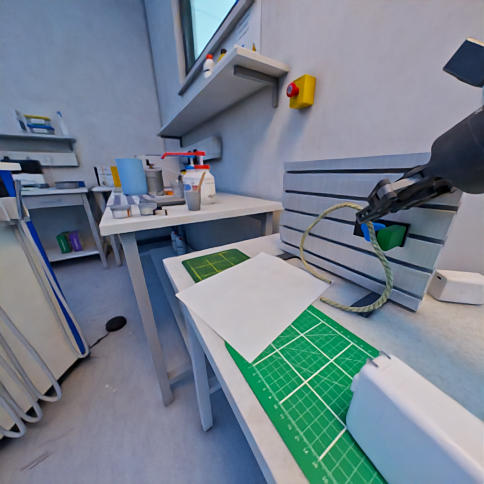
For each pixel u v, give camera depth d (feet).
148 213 2.101
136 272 2.091
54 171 7.212
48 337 2.916
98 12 6.620
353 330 0.966
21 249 2.567
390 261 1.122
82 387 3.197
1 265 2.366
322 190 1.402
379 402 0.462
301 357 0.821
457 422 0.379
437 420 0.382
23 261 2.590
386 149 1.723
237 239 4.574
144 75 7.762
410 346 0.875
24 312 2.608
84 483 2.204
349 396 0.676
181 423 2.722
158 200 2.680
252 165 3.476
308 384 0.716
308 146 2.403
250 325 0.993
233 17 2.946
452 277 1.114
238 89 2.906
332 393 0.686
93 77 7.020
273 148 2.934
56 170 7.232
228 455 2.408
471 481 0.325
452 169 0.595
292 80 2.407
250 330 0.962
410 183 0.691
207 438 2.565
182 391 3.121
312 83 2.133
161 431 2.640
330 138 2.142
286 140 2.685
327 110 2.107
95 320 4.659
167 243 9.720
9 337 2.451
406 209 0.918
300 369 0.771
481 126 0.527
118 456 2.411
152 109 8.236
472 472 0.324
